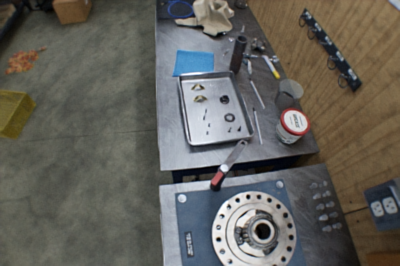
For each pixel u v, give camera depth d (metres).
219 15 1.005
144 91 1.961
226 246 0.429
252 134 0.713
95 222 1.353
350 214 0.581
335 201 0.631
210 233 0.559
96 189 1.472
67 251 1.236
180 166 0.668
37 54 2.174
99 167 1.560
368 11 0.454
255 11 1.137
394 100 0.423
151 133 1.741
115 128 1.743
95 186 1.483
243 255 0.411
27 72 2.029
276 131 0.739
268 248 0.419
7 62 2.102
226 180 0.653
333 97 0.634
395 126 0.426
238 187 0.631
